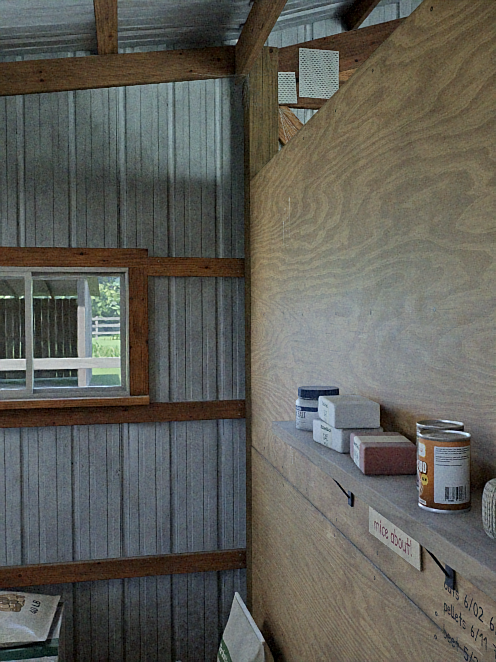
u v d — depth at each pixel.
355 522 1.683
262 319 2.755
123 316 3.067
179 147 3.105
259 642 2.315
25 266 2.954
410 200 1.347
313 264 2.024
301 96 3.172
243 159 3.166
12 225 2.968
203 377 3.151
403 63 1.374
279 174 2.439
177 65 3.055
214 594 3.180
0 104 2.950
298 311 2.199
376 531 1.527
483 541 0.828
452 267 1.180
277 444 2.513
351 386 1.702
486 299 1.072
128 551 3.112
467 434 0.980
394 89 1.420
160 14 2.771
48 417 2.974
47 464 3.016
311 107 3.188
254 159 2.992
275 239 2.512
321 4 3.021
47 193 2.995
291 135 3.168
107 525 3.076
